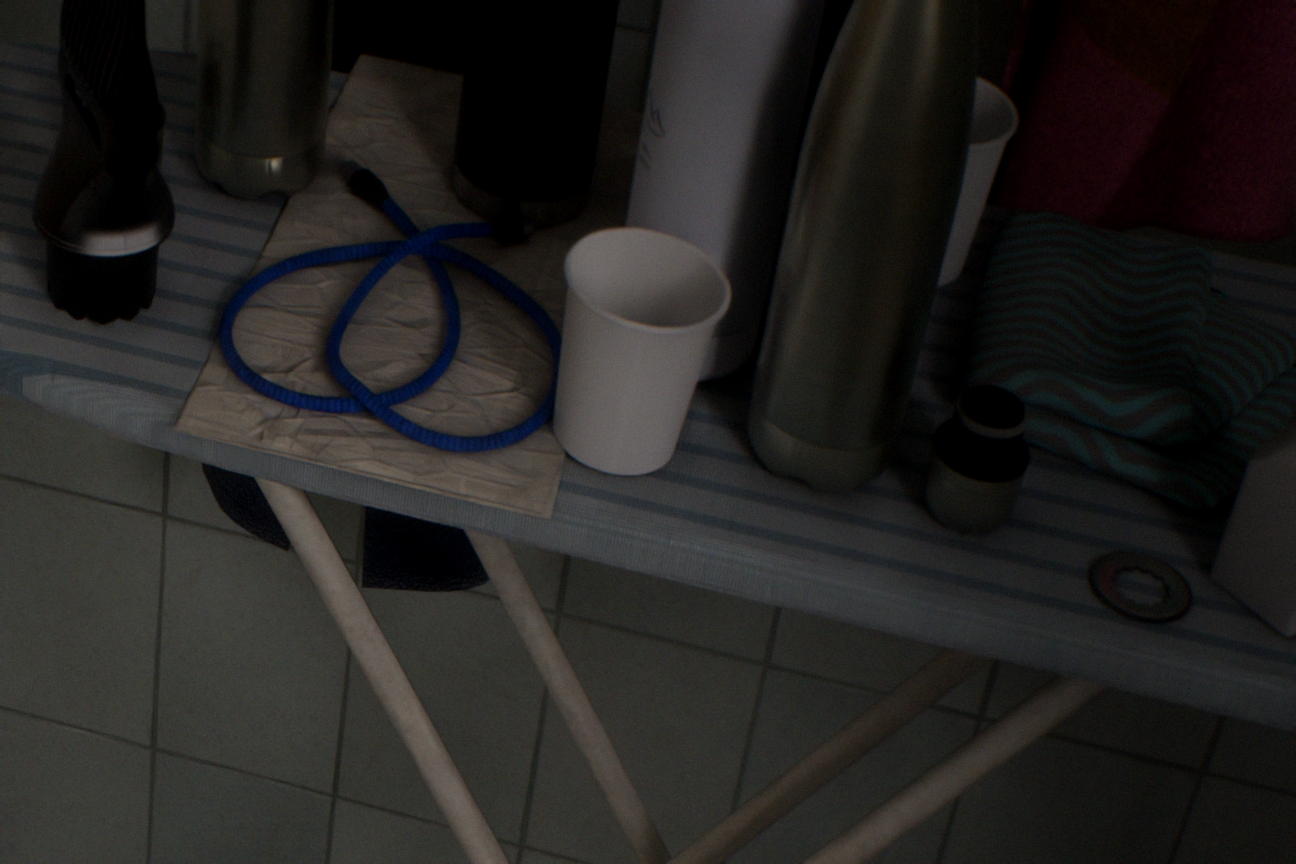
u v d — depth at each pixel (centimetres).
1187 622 111.4
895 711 139.8
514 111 127.6
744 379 123.0
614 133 138.3
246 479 168.0
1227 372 123.0
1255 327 126.5
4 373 122.7
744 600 182.3
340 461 116.7
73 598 201.4
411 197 133.0
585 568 184.9
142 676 203.6
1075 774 181.7
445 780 135.4
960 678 137.4
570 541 116.0
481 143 129.6
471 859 137.8
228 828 209.8
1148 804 181.2
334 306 125.7
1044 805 183.9
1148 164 146.5
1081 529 115.8
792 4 110.9
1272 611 111.0
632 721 191.2
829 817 190.4
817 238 110.1
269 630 197.1
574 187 130.6
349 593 130.9
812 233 110.2
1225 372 123.0
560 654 150.4
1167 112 144.4
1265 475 109.3
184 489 192.2
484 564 147.9
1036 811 184.4
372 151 136.1
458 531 163.8
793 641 182.9
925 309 111.8
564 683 150.8
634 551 115.2
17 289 125.9
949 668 137.3
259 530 169.1
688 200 116.5
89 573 199.5
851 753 142.1
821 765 143.3
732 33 111.5
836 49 107.5
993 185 150.5
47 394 122.0
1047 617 111.3
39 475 195.7
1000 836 186.6
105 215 126.3
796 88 113.8
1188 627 111.2
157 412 119.9
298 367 121.9
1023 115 144.7
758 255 118.4
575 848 199.6
